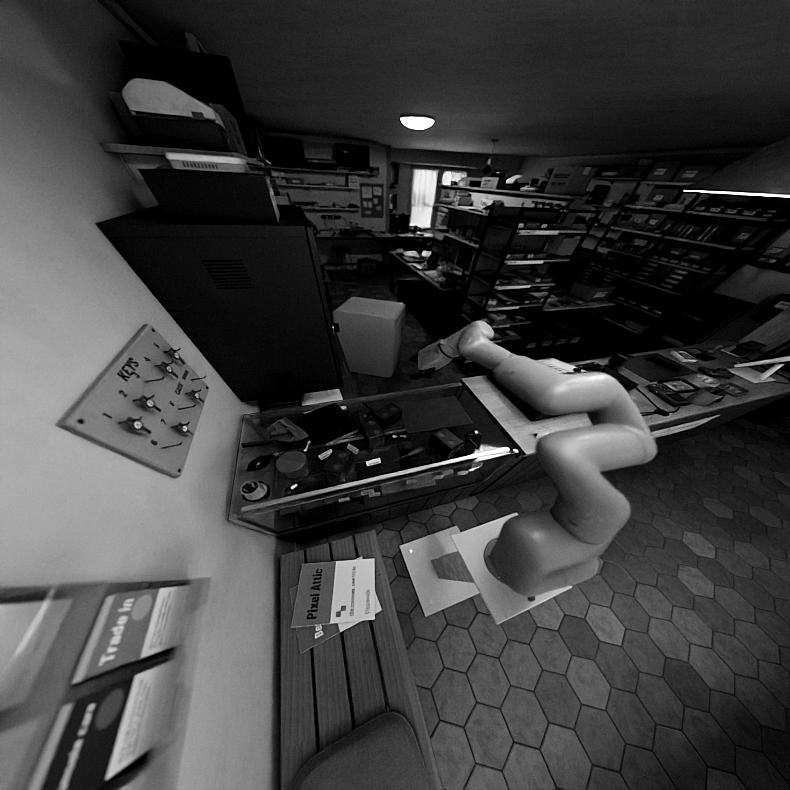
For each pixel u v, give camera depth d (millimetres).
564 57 1064
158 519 521
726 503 1747
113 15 853
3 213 379
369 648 852
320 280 775
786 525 1649
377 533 1496
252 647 740
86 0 722
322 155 4032
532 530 393
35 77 492
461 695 1039
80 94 604
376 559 1051
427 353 781
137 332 589
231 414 993
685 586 1365
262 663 772
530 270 2317
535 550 375
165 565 510
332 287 4676
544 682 1077
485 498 1692
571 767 922
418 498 1227
